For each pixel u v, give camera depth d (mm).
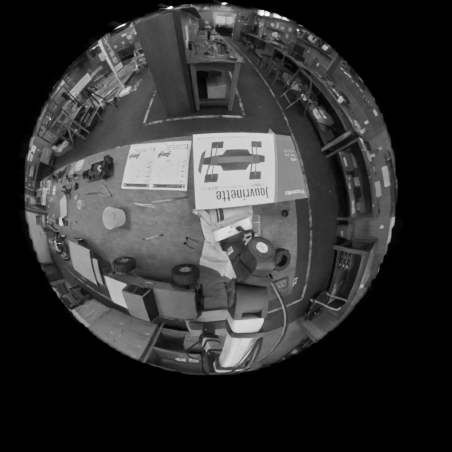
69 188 465
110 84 1915
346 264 698
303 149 1344
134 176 478
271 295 368
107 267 368
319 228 1114
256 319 110
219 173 374
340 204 1171
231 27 2466
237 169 377
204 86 1387
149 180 477
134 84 1739
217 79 1163
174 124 1406
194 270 351
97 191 470
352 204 865
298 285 959
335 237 1069
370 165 521
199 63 752
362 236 707
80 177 489
